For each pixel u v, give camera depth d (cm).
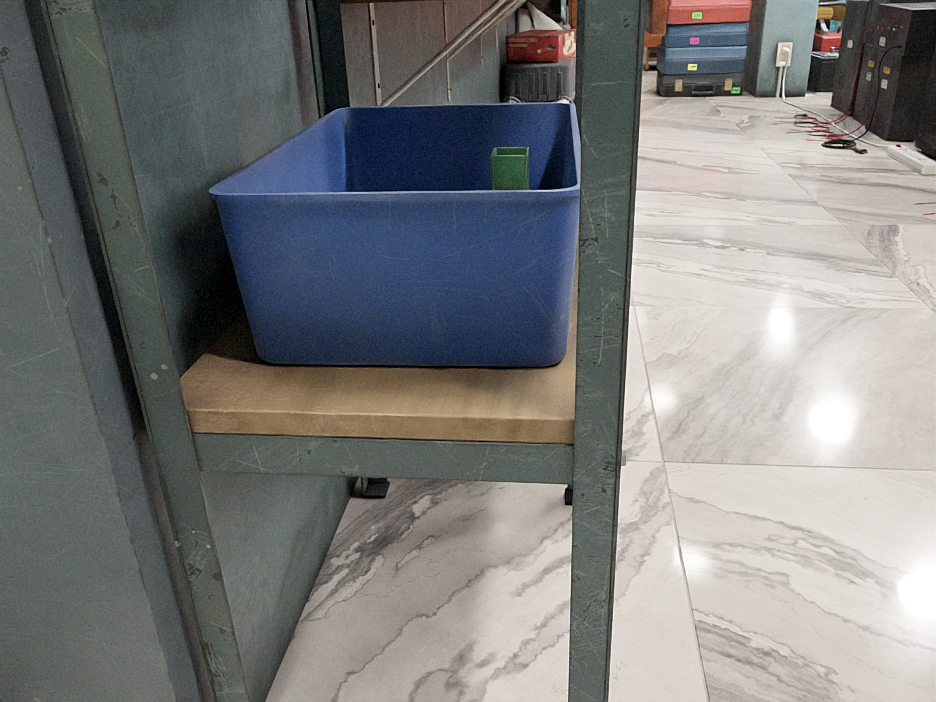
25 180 43.1
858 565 94.3
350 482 110.3
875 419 124.0
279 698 79.7
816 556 96.0
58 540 54.4
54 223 45.0
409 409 51.2
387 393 53.3
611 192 42.5
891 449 116.3
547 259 51.4
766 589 91.2
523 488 110.7
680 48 423.2
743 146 312.4
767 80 419.6
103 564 54.9
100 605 56.7
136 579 55.2
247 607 74.7
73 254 46.8
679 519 103.3
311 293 54.2
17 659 60.2
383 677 81.7
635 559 96.6
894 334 151.8
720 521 102.7
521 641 85.4
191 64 61.9
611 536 52.4
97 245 49.9
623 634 85.8
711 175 271.3
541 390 52.9
